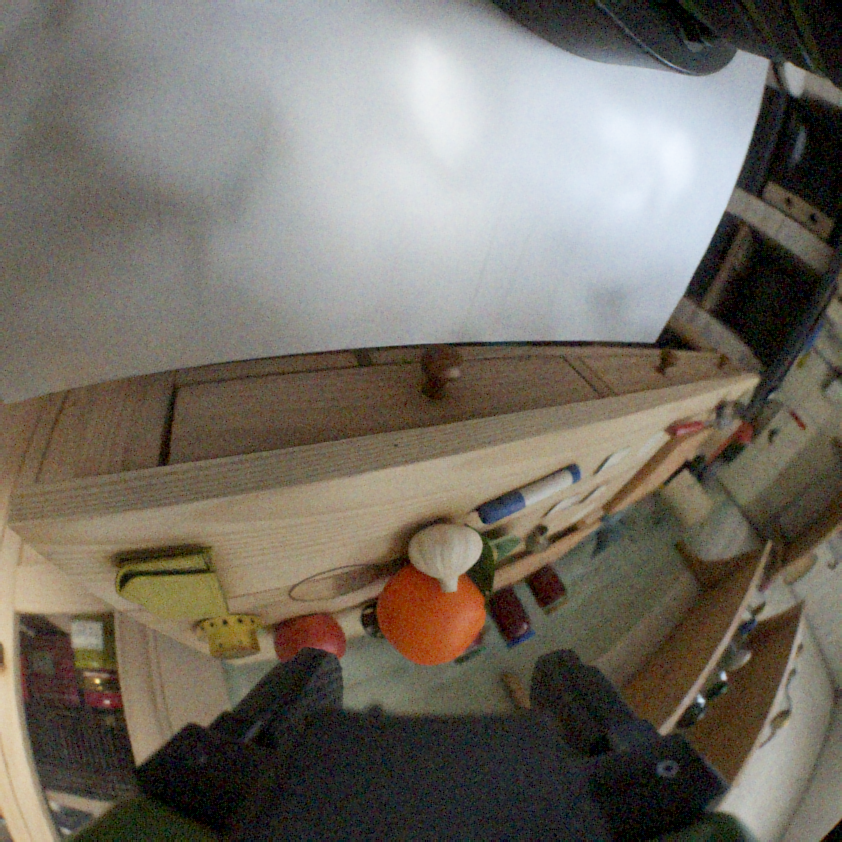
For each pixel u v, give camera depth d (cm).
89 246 7.7
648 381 42.5
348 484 17.7
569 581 80.4
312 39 6.1
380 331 16.2
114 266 8.7
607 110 10.5
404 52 7.3
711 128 11.6
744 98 9.3
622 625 71.8
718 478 130.0
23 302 7.1
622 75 8.9
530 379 33.8
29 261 6.4
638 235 17.4
